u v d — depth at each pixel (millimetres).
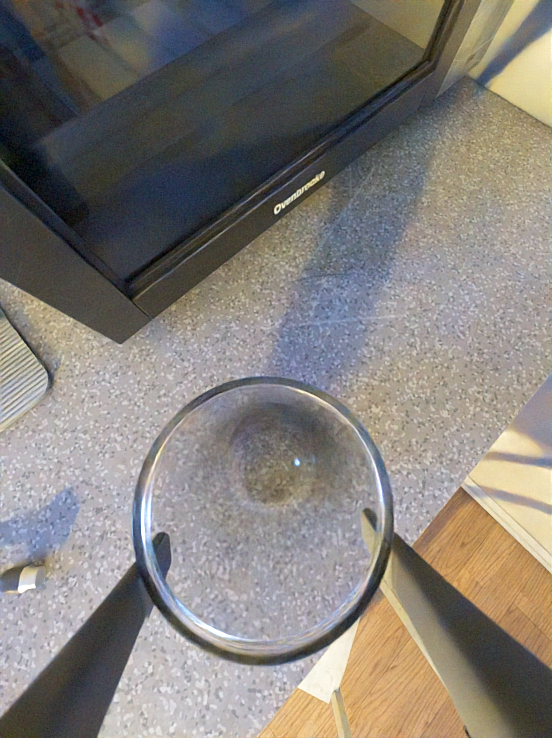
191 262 168
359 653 894
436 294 215
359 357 201
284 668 154
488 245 227
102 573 165
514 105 271
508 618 922
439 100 269
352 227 230
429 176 245
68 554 168
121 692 151
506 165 249
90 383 195
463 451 185
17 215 90
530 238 229
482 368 200
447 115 264
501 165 249
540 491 702
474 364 201
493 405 193
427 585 72
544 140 257
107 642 65
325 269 220
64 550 168
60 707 52
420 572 76
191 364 199
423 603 70
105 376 196
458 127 261
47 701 53
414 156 251
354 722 849
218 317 208
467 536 983
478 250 226
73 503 175
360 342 204
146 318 176
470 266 222
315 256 223
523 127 261
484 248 226
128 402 191
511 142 256
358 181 243
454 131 259
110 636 67
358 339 205
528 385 197
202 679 153
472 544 977
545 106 257
